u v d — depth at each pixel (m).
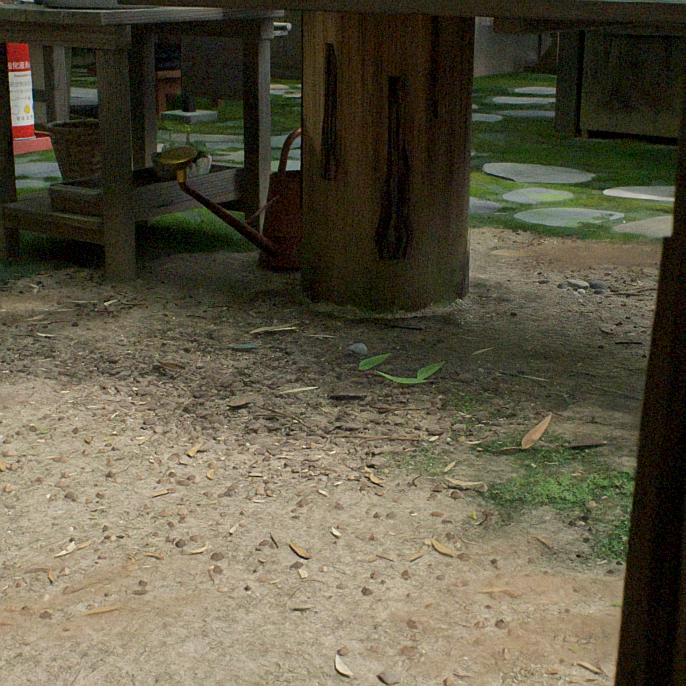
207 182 2.411
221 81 2.569
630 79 3.929
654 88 3.890
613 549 1.225
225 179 2.453
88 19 2.064
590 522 1.275
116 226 2.181
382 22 1.878
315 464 1.414
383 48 1.888
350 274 1.997
